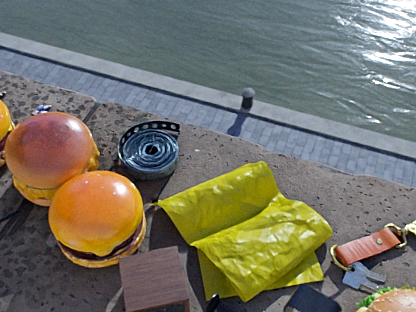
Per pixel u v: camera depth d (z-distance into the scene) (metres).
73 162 0.656
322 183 0.728
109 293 0.625
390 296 0.553
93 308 0.614
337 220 0.692
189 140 0.774
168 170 0.725
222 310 0.606
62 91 0.842
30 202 0.714
